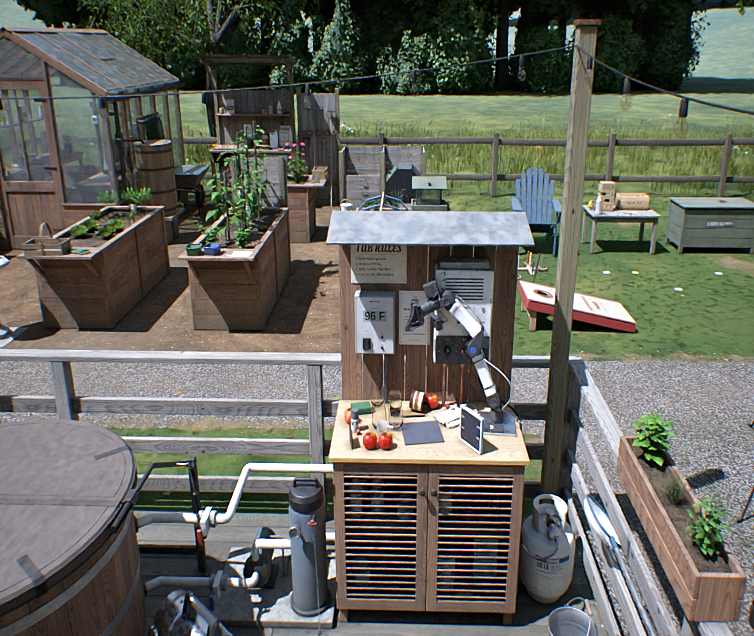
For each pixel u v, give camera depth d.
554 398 3.722
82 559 2.552
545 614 3.498
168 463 3.268
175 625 2.957
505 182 13.617
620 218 9.238
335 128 11.818
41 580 2.409
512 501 3.178
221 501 4.356
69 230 7.178
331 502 4.349
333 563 3.773
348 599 3.372
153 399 3.977
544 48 36.880
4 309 7.438
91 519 2.689
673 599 3.595
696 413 5.385
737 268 8.792
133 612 3.001
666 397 5.626
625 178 12.668
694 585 2.072
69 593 2.557
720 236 9.310
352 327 3.497
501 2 38.280
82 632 2.646
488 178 12.739
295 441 4.035
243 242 6.804
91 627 2.688
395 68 35.964
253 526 4.129
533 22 38.751
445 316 3.287
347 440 3.250
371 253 3.373
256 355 3.889
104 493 2.840
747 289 8.064
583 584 3.691
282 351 6.448
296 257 9.227
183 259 6.425
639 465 2.595
